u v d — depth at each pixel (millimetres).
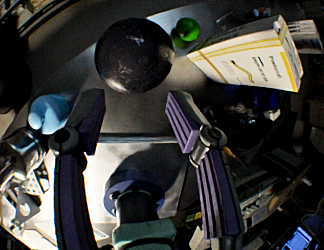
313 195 2902
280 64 123
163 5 912
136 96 302
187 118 58
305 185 3236
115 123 307
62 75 235
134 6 855
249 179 1376
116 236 181
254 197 887
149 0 863
